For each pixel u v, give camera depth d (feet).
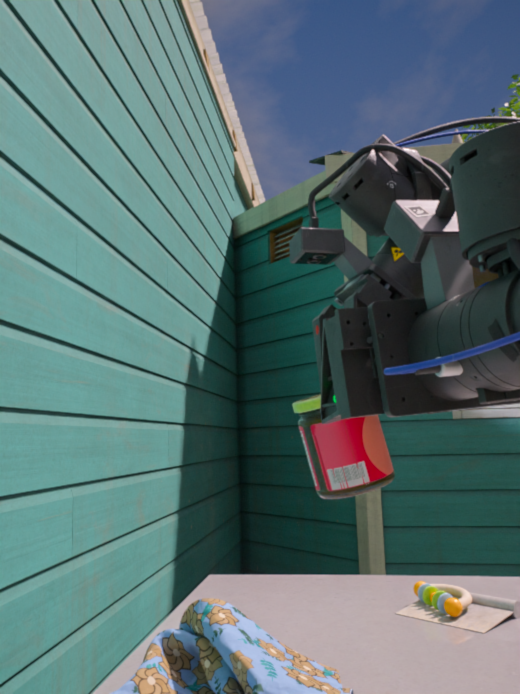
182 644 2.283
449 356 0.992
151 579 4.901
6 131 3.012
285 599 3.476
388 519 7.157
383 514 7.172
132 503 4.510
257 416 8.959
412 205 1.366
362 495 7.233
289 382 8.447
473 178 1.091
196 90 7.510
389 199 1.893
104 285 4.163
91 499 3.790
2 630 2.781
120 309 4.493
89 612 3.697
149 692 2.057
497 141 1.065
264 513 8.690
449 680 2.291
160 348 5.394
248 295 9.353
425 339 1.239
